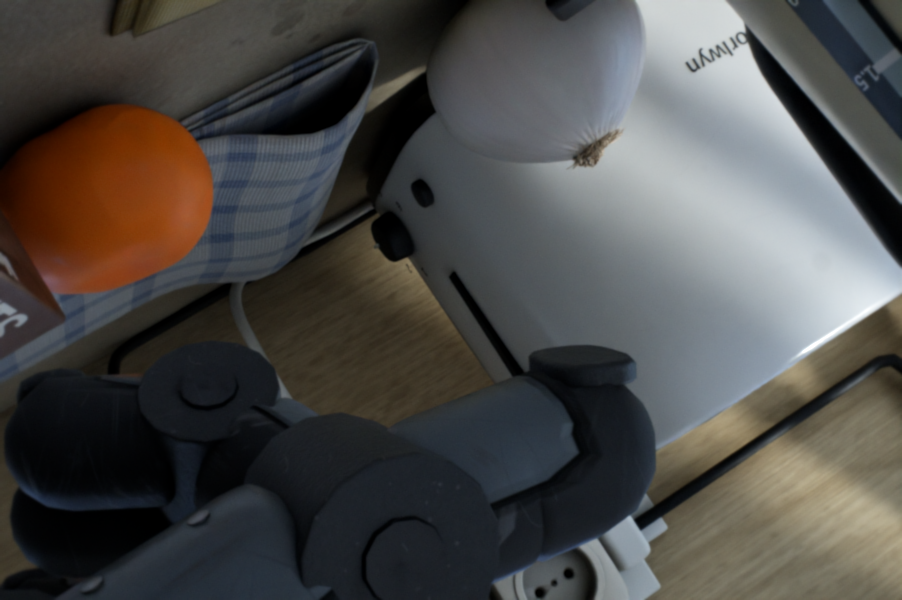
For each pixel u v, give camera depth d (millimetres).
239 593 125
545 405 139
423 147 672
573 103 561
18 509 185
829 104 498
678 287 648
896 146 479
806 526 871
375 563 129
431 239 714
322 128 625
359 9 539
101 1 412
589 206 650
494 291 683
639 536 819
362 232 860
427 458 130
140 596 125
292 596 126
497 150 583
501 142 576
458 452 135
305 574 127
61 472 168
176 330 822
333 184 680
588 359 143
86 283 473
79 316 676
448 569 132
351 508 128
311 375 832
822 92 496
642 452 141
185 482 170
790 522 870
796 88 613
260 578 126
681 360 644
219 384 171
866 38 463
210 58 498
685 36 677
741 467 872
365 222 862
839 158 608
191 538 129
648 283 647
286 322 837
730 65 679
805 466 881
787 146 675
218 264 694
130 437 168
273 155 560
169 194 455
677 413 647
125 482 169
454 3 597
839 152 608
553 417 138
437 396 844
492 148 582
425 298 858
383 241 739
